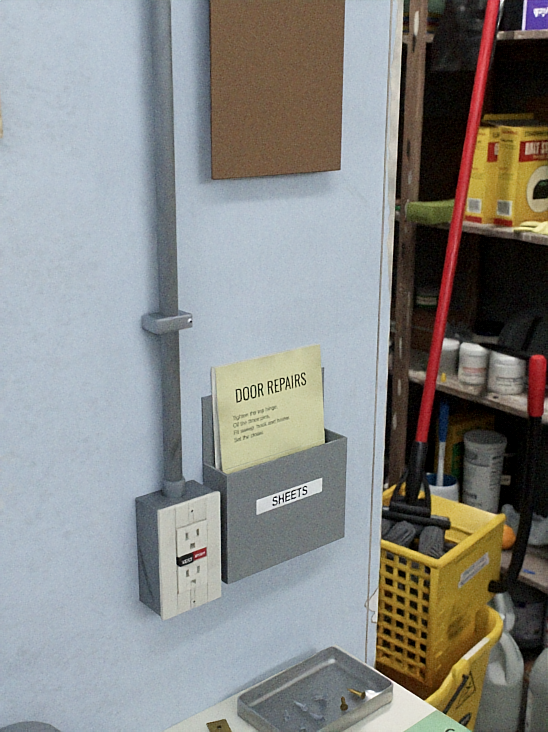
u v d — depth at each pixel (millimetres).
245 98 856
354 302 1039
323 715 1020
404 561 1964
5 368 788
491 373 2400
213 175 853
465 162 2001
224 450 949
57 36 752
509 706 2235
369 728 1004
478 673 1958
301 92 896
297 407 1005
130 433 885
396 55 991
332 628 1143
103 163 803
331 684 1073
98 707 936
